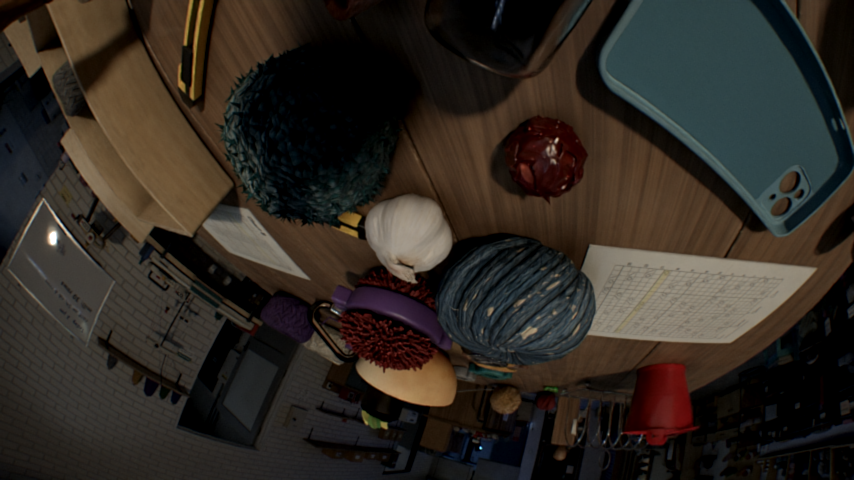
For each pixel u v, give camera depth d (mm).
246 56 116
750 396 1726
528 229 164
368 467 3645
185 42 100
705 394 3002
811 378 800
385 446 4119
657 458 4004
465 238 188
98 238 835
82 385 645
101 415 711
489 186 147
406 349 210
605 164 114
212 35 106
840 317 546
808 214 68
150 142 140
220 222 322
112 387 927
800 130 53
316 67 74
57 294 625
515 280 136
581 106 98
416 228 142
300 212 95
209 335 1890
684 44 63
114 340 1071
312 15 94
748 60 52
